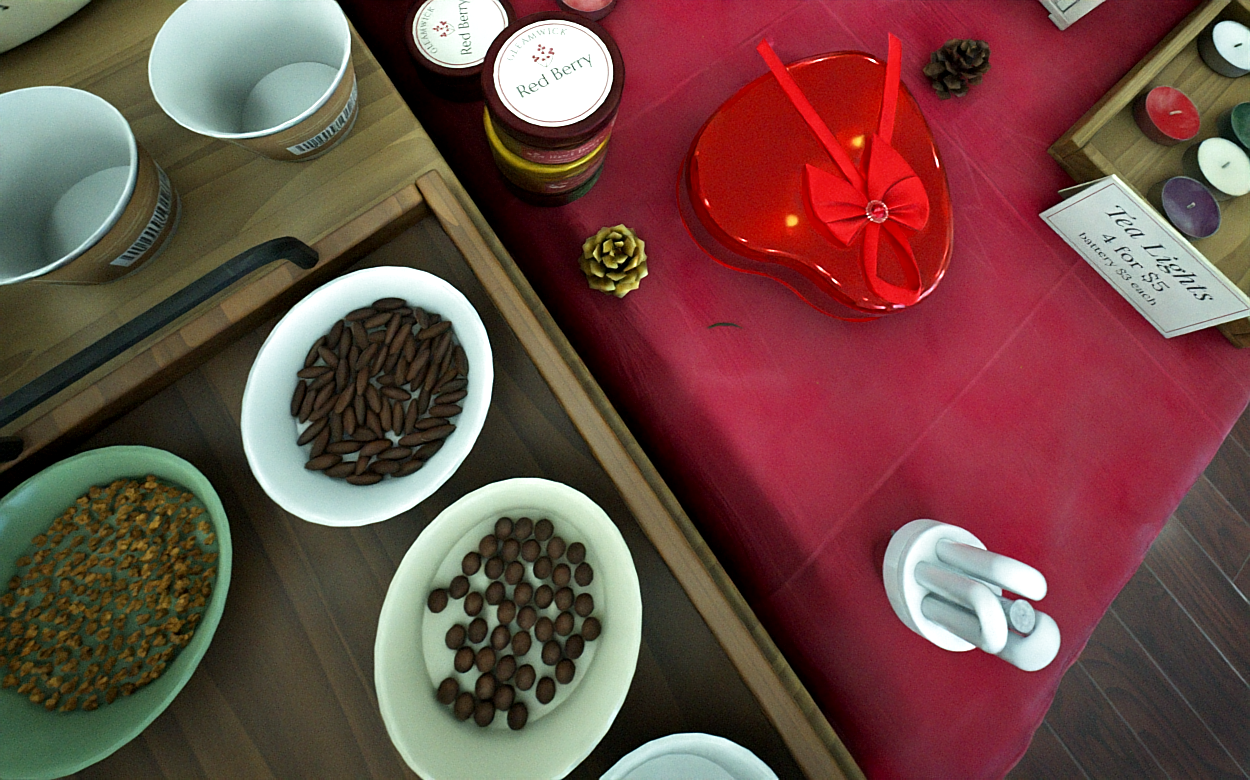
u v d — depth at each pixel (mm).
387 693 218
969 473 403
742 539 375
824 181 410
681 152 461
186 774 221
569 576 249
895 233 407
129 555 234
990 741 351
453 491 263
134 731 206
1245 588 1065
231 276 231
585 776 234
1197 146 498
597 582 254
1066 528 398
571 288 416
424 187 285
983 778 348
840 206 407
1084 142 476
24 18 294
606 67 341
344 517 235
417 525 257
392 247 296
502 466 268
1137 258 441
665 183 450
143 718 208
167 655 226
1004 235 469
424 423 263
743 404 401
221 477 254
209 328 253
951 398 420
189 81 278
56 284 253
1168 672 1004
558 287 417
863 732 348
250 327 269
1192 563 1069
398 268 270
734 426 396
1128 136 508
